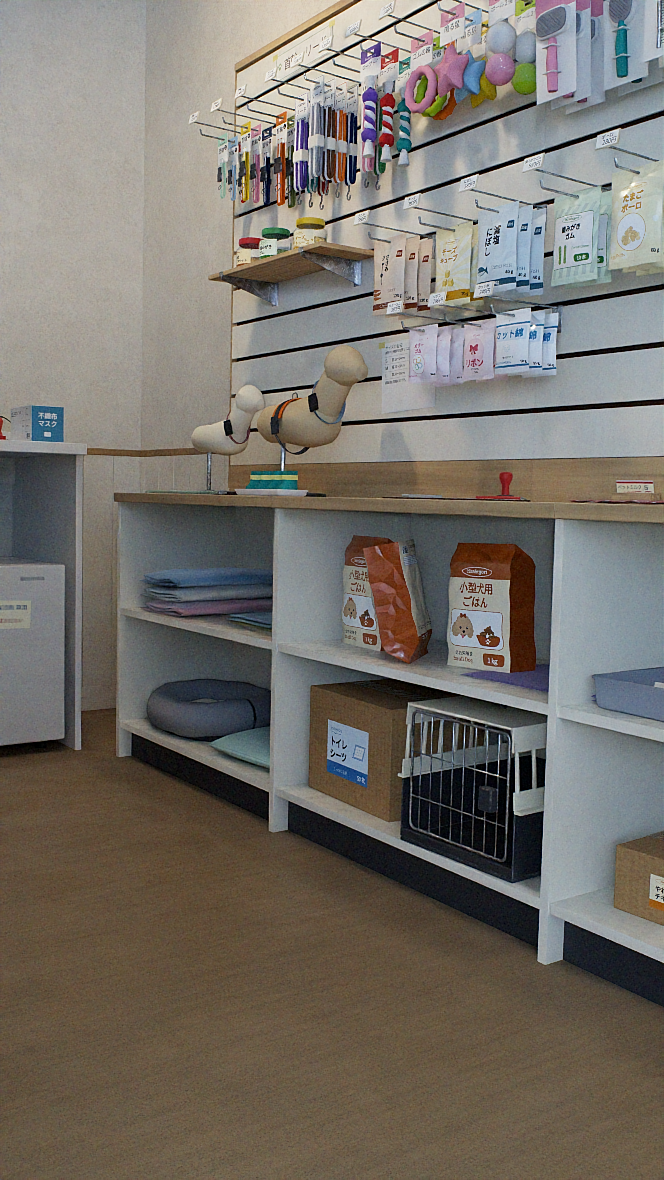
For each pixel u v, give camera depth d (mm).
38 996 1564
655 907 1627
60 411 2947
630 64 1866
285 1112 1283
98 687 3645
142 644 3014
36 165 3391
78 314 3509
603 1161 1199
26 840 2265
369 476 2611
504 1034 1485
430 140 2402
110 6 3486
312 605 2372
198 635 3113
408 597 2064
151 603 2875
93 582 3610
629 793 1796
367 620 2268
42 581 2972
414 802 2017
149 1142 1216
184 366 3404
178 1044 1438
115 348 3591
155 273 3549
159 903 1935
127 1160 1182
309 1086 1342
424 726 2011
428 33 2242
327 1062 1401
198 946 1754
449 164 2352
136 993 1582
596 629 1717
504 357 2057
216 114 3201
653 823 1838
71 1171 1159
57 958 1694
